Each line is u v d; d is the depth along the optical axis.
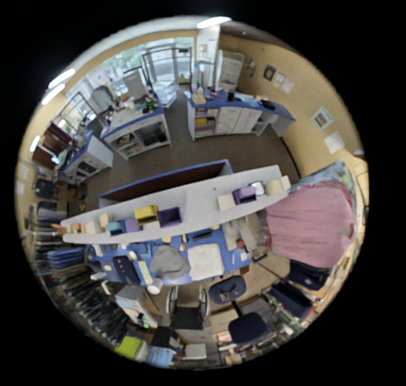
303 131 1.178
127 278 0.682
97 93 0.896
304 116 0.906
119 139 1.532
